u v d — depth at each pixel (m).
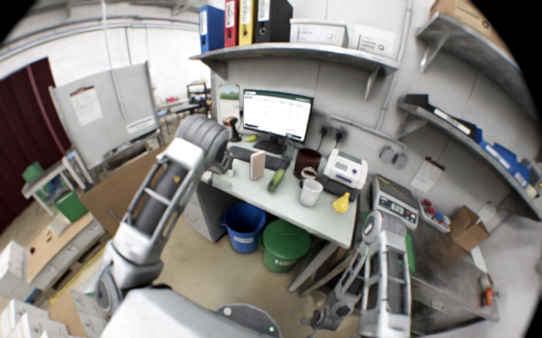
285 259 0.994
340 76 0.615
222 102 1.150
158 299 0.169
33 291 0.552
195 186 0.296
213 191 1.103
